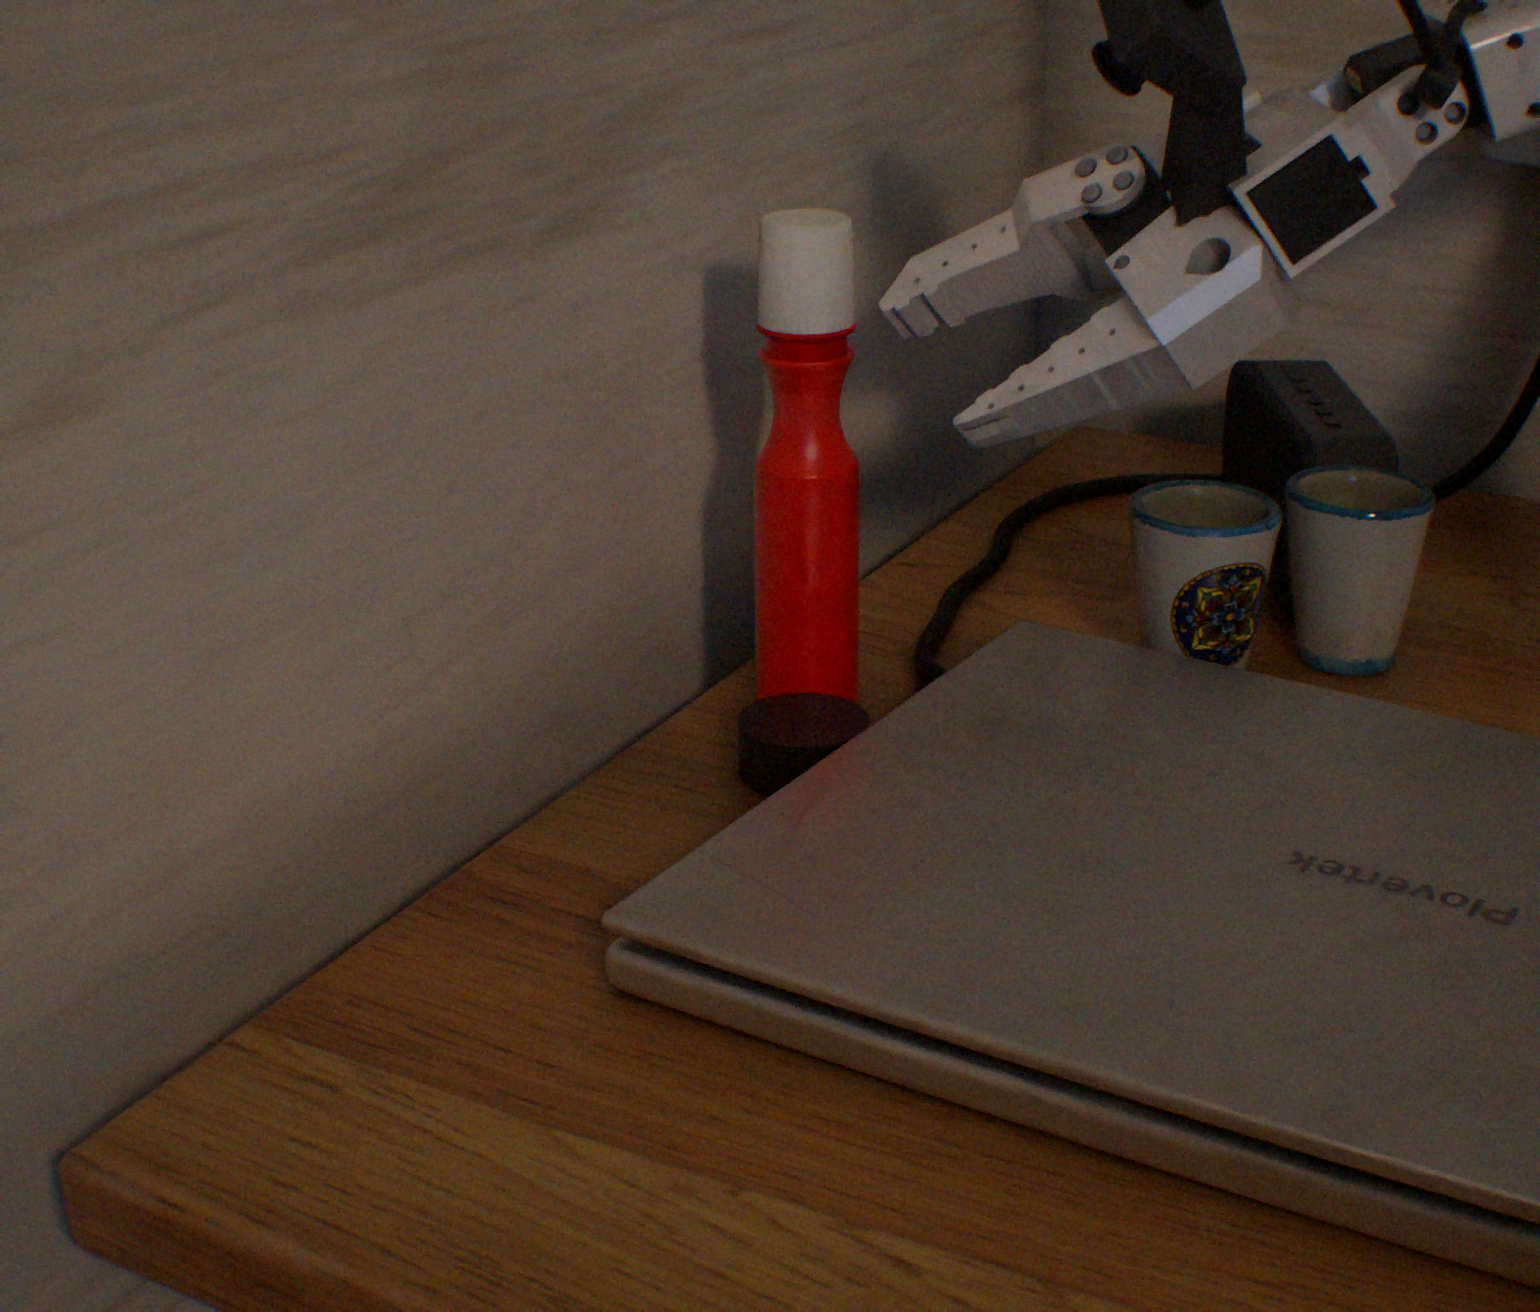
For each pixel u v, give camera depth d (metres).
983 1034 0.519
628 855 0.647
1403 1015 0.522
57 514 0.515
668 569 0.770
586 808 0.674
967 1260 0.480
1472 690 0.745
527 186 0.655
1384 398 0.955
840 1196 0.501
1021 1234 0.488
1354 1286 0.468
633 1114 0.531
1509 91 0.615
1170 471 0.948
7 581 0.505
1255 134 0.645
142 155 0.516
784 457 0.691
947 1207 0.497
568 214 0.677
